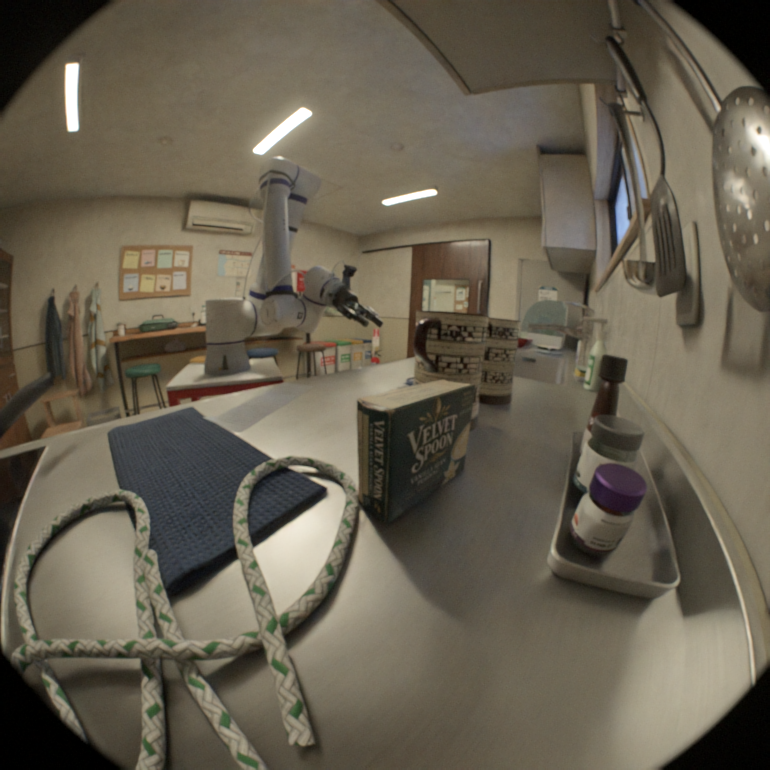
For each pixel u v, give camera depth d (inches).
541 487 8.42
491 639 3.34
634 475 4.82
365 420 6.69
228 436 10.67
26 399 4.45
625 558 4.35
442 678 2.63
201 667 2.01
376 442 6.53
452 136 50.41
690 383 6.59
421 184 82.38
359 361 155.07
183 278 82.21
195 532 5.15
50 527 2.49
